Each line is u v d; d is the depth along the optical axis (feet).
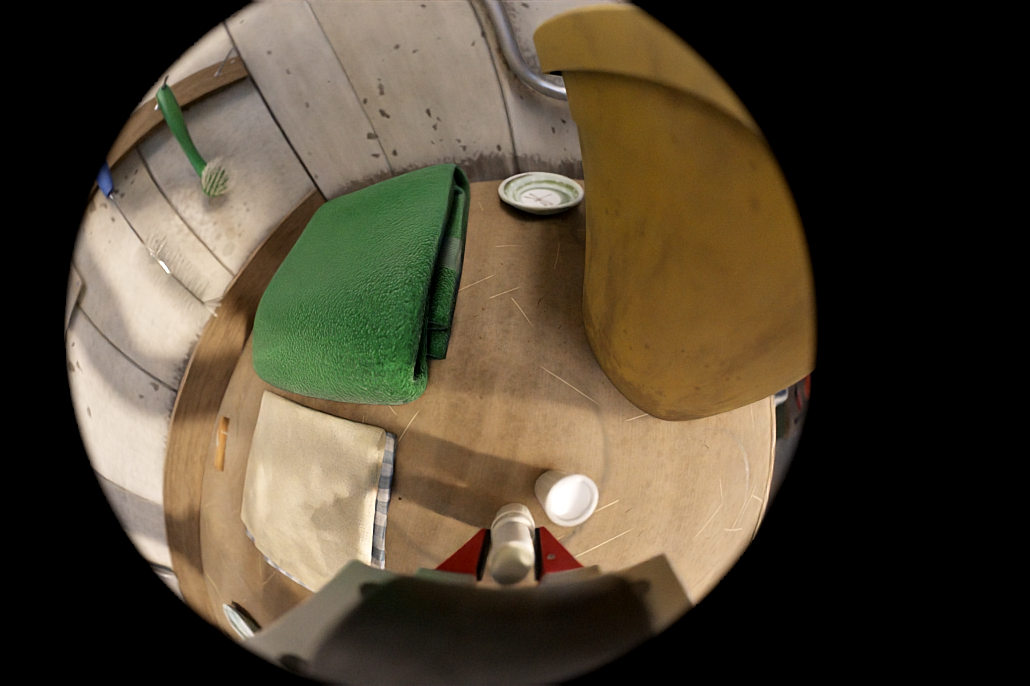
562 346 0.454
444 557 0.288
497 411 0.426
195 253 0.589
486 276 0.621
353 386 0.433
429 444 0.427
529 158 0.845
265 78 0.450
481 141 0.835
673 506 0.184
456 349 0.528
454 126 0.793
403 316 0.408
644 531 0.188
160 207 0.337
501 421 0.413
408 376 0.389
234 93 0.384
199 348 0.617
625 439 0.310
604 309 0.307
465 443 0.410
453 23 0.316
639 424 0.312
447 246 0.620
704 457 0.197
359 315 0.438
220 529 0.354
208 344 0.662
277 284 0.643
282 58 0.367
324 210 0.782
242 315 0.833
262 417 0.557
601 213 0.218
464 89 0.618
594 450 0.324
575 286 0.520
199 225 0.574
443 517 0.338
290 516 0.360
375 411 0.500
